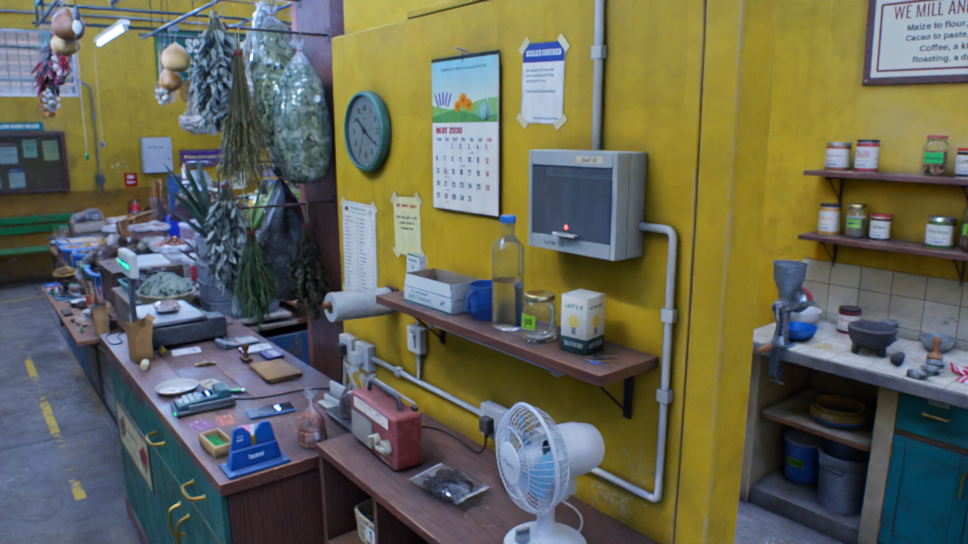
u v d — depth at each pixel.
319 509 1.954
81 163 8.659
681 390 1.300
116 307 3.883
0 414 4.412
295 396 2.329
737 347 1.249
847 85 3.233
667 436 1.340
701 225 1.216
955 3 2.809
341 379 2.359
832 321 3.435
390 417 1.662
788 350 3.005
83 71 8.501
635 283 1.355
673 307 1.278
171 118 9.256
